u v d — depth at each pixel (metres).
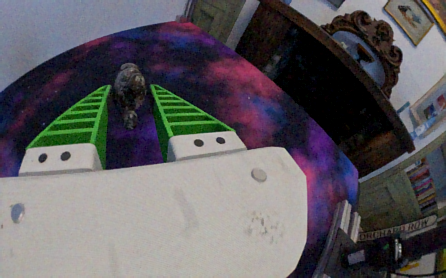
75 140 0.052
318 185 0.439
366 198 1.102
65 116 0.057
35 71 0.261
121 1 0.386
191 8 0.630
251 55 1.003
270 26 0.814
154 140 0.331
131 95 0.089
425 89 0.440
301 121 0.576
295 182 0.057
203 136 0.073
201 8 1.108
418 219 0.658
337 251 0.284
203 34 0.673
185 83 0.454
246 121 0.462
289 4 0.705
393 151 0.679
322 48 1.193
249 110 0.492
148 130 0.337
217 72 0.539
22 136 0.184
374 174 0.945
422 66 0.401
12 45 0.137
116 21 0.439
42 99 0.247
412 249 0.108
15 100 0.195
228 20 1.046
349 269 0.256
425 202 0.629
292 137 0.505
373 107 1.086
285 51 0.948
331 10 0.631
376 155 0.779
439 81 0.326
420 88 0.467
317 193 0.421
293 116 0.571
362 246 0.241
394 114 0.591
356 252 0.240
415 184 0.693
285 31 0.783
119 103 0.095
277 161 0.064
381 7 0.420
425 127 0.467
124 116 0.092
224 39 1.151
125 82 0.092
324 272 0.244
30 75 0.247
